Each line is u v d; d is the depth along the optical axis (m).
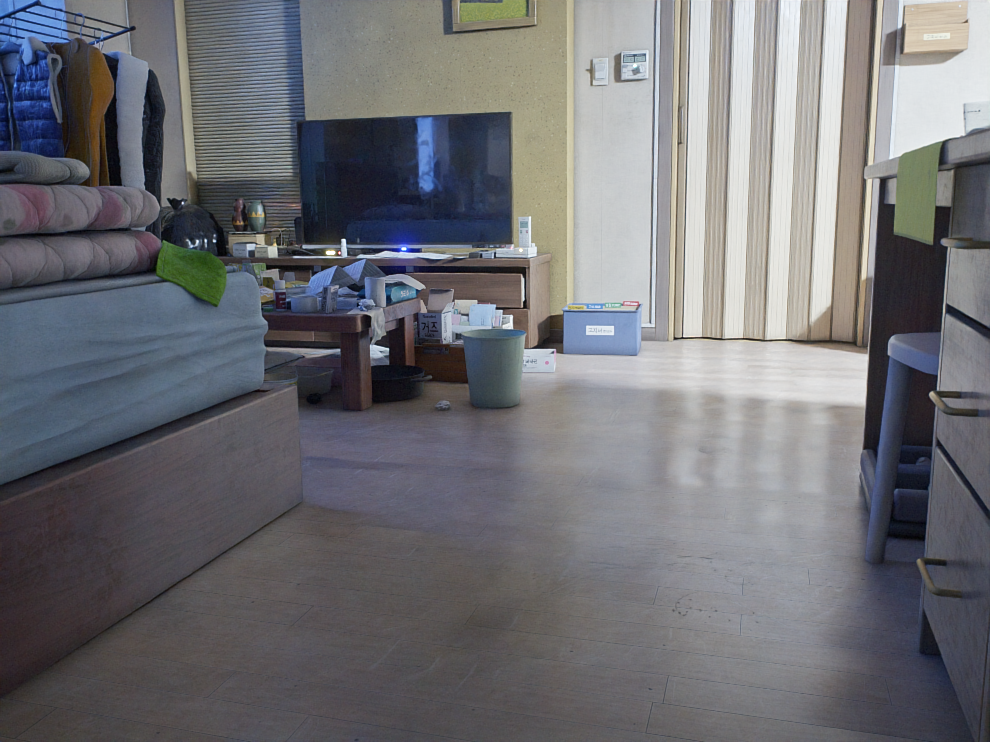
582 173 4.276
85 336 1.443
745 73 4.072
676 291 4.292
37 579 1.303
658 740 1.131
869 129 3.916
